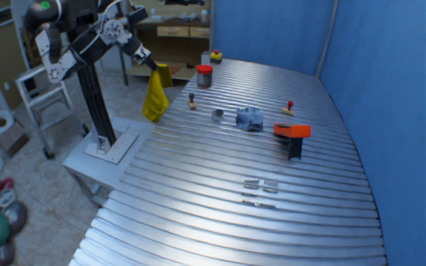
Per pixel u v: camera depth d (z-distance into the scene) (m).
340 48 0.822
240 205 0.446
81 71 0.616
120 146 0.899
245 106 0.788
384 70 0.460
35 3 0.296
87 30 0.383
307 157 0.587
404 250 0.238
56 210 1.010
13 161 1.254
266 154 0.582
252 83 0.967
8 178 1.040
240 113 0.659
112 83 2.496
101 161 0.826
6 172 1.136
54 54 0.414
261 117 0.635
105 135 0.832
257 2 0.968
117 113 1.929
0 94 1.578
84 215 1.033
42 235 0.838
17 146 1.360
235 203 0.462
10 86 1.829
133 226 0.384
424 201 0.230
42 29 0.352
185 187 0.479
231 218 0.418
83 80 0.643
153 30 2.338
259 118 0.638
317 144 0.627
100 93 0.735
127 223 0.387
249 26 1.083
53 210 1.003
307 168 0.541
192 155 0.571
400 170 0.348
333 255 0.329
